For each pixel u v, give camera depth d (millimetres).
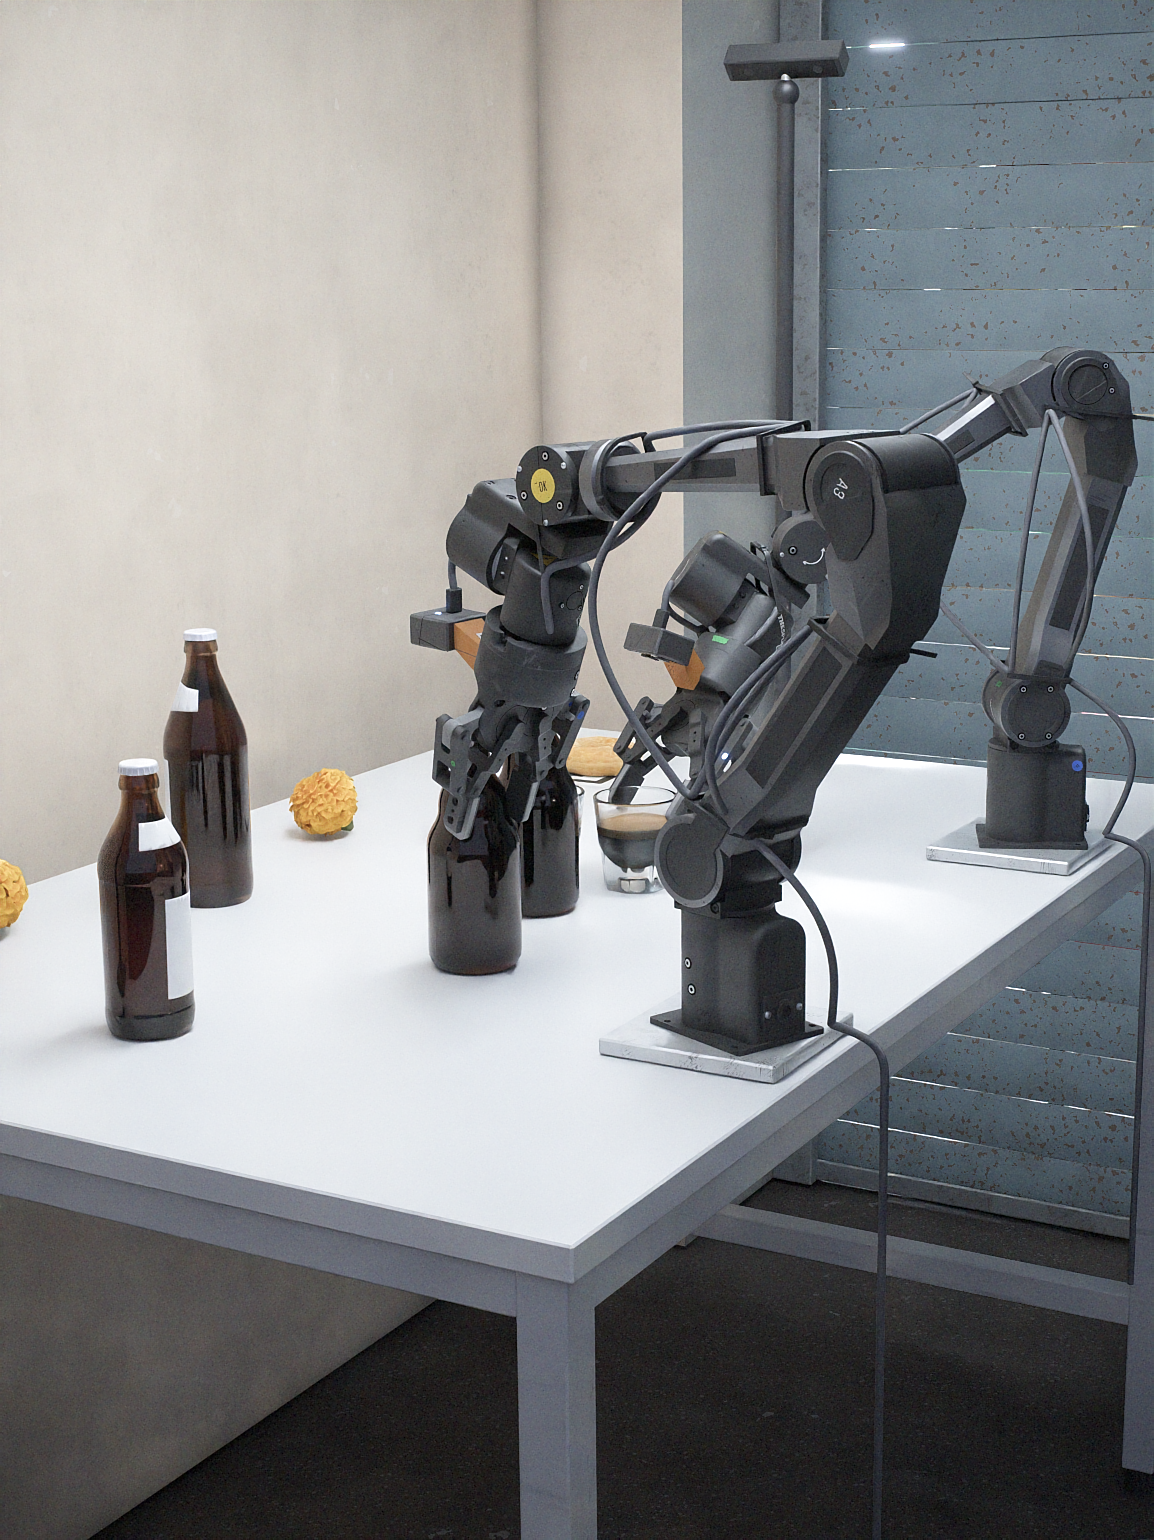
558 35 2930
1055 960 3153
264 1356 2708
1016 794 2120
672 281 2918
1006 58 2957
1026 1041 3198
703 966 1615
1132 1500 2528
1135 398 2959
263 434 2546
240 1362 2669
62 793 2324
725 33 2947
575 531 1679
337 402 2656
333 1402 2768
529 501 1666
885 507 1434
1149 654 3014
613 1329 2949
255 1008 1739
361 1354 2889
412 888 2063
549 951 1873
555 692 1717
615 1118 1510
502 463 2970
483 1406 2755
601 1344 2908
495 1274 1359
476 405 2906
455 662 2920
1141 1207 2475
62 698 2311
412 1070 1604
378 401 2725
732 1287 3064
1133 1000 3112
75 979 1814
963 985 1831
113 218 2308
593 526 1695
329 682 2694
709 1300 3027
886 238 3080
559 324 3006
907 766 2524
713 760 1523
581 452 1633
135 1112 1530
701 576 2065
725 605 2071
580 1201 1379
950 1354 2870
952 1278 2600
